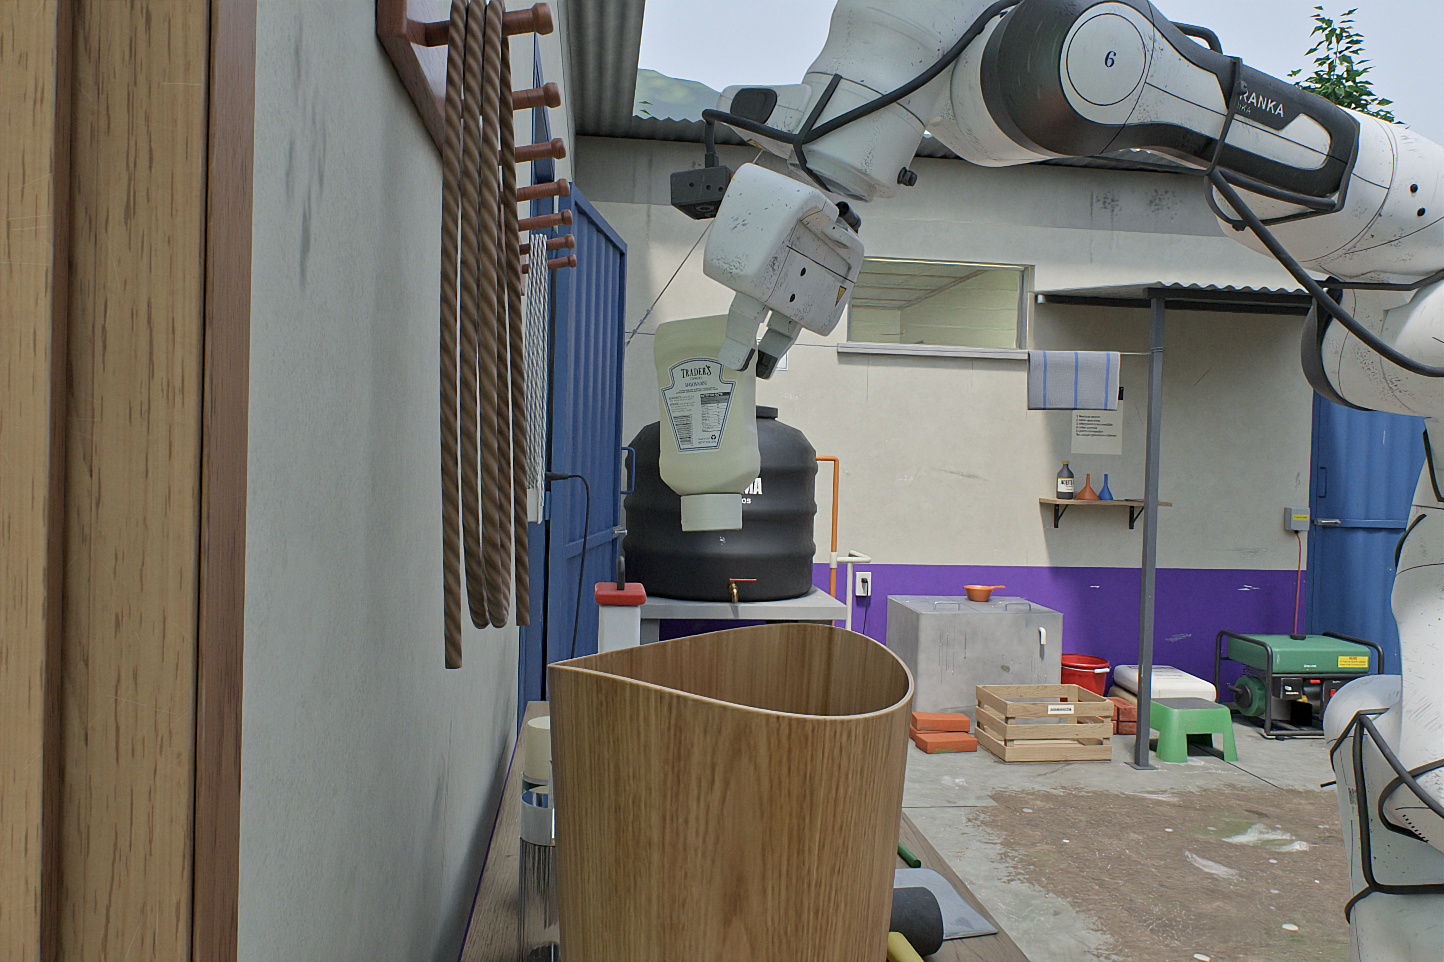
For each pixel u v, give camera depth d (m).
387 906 0.713
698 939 0.589
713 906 0.587
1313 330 0.834
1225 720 4.477
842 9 0.655
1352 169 0.659
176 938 0.351
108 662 0.347
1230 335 5.537
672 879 0.590
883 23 0.637
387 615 0.686
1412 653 0.780
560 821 0.652
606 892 0.612
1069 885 3.109
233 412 0.375
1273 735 4.823
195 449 0.349
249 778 0.413
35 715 0.334
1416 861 0.814
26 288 0.331
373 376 0.624
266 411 0.422
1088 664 5.380
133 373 0.346
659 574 4.283
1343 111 0.660
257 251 0.406
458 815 1.100
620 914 0.606
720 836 0.583
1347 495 5.661
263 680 0.428
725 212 0.611
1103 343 5.452
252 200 0.390
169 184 0.346
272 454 0.432
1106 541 5.476
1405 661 0.783
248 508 0.404
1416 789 0.727
